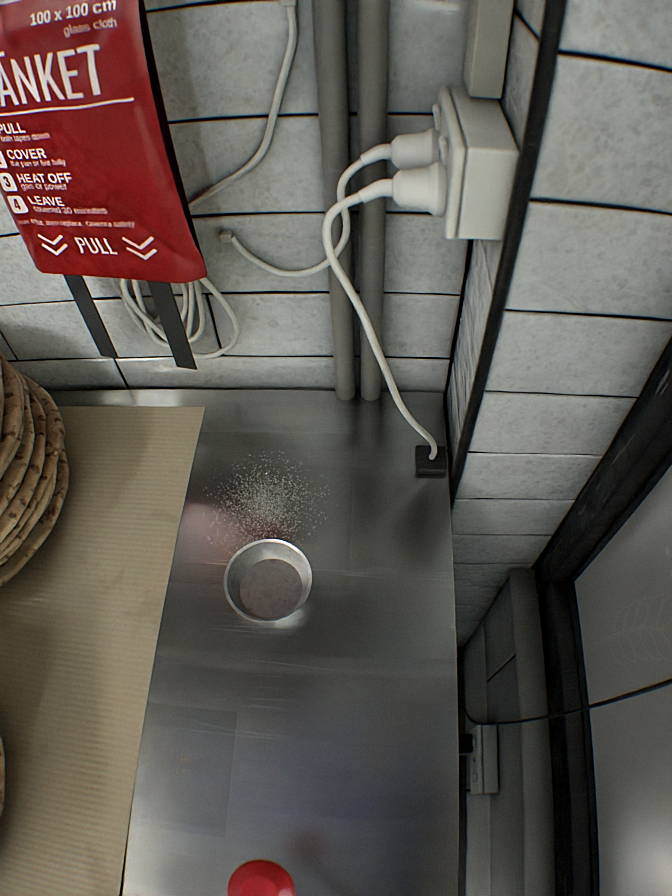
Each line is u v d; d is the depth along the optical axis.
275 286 0.604
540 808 0.662
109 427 0.707
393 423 0.694
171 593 0.580
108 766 0.477
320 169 0.484
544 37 0.258
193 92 0.422
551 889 0.597
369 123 0.416
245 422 0.704
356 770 0.476
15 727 0.495
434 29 0.370
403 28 0.371
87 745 0.488
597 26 0.249
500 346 0.470
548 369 0.489
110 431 0.703
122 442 0.693
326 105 0.406
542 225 0.367
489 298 0.458
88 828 0.442
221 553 0.605
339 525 0.619
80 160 0.392
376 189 0.388
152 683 0.526
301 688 0.521
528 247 0.384
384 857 0.430
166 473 0.664
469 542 0.797
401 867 0.424
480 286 0.496
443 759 0.477
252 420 0.705
